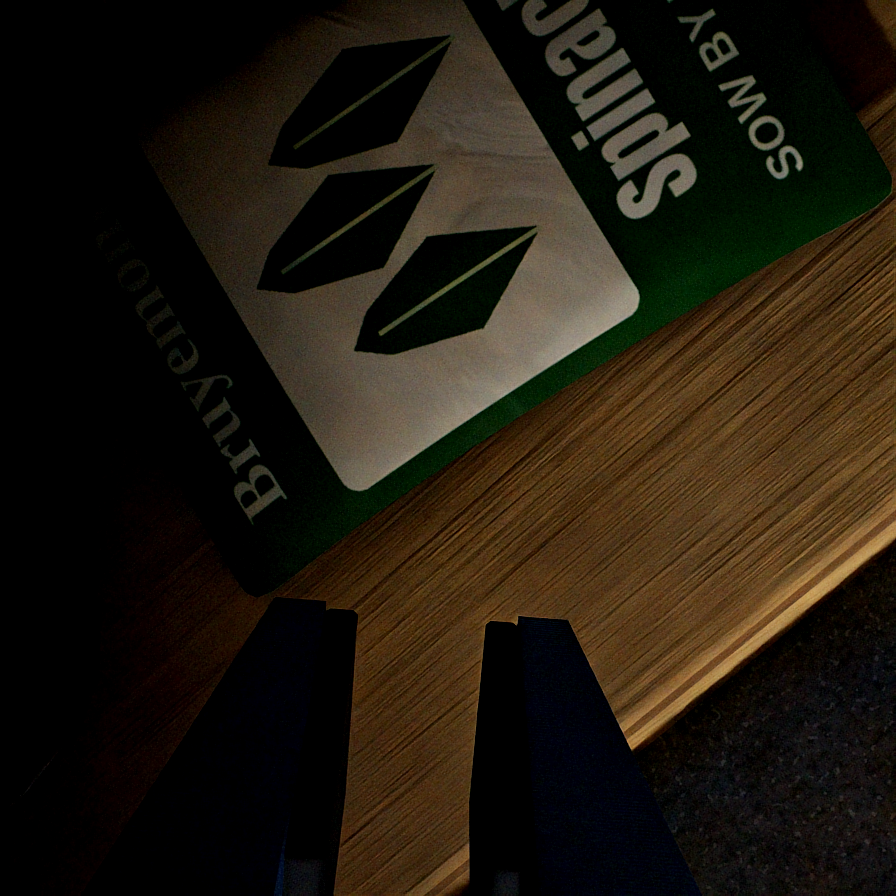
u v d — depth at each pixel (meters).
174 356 0.310
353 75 0.298
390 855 0.318
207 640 0.320
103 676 0.324
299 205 0.301
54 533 0.258
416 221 0.298
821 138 0.289
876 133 0.292
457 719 0.314
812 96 0.289
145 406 0.313
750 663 1.066
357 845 0.319
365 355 0.302
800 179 0.290
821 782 1.066
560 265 0.296
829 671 1.059
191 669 0.321
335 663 0.120
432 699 0.314
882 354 0.296
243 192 0.303
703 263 0.293
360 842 0.319
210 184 0.304
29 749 0.262
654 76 0.291
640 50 0.291
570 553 0.308
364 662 0.316
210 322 0.307
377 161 0.298
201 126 0.304
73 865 0.328
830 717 1.062
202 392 0.309
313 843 0.100
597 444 0.305
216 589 0.319
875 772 1.061
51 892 0.330
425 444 0.304
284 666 0.117
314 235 0.301
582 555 0.307
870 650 1.054
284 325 0.304
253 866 0.094
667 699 0.309
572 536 0.307
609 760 0.111
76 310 0.313
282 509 0.310
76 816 0.327
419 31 0.295
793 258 0.297
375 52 0.297
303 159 0.301
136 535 0.320
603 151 0.293
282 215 0.302
